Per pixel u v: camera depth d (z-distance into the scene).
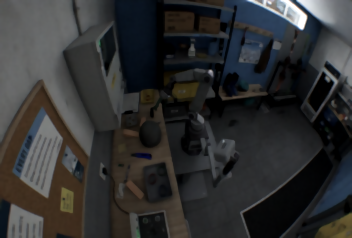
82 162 0.502
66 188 0.342
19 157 0.163
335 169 1.643
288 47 2.282
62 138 0.376
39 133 0.254
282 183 1.692
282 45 2.225
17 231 0.089
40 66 0.272
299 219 1.231
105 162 0.836
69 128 0.428
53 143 0.318
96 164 0.683
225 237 1.283
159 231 0.643
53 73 0.350
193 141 1.020
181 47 1.753
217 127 2.463
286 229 1.192
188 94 2.080
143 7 1.431
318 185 1.516
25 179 0.168
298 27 1.924
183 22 1.391
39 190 0.209
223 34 1.589
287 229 1.187
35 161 0.220
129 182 0.831
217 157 0.500
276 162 1.964
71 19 0.436
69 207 0.326
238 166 1.948
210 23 1.450
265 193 1.622
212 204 1.579
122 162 0.961
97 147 0.741
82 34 0.546
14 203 0.112
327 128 2.108
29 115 0.216
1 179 0.093
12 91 0.159
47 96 0.302
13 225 0.085
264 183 1.731
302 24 1.909
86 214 0.443
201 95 0.835
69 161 0.399
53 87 0.354
